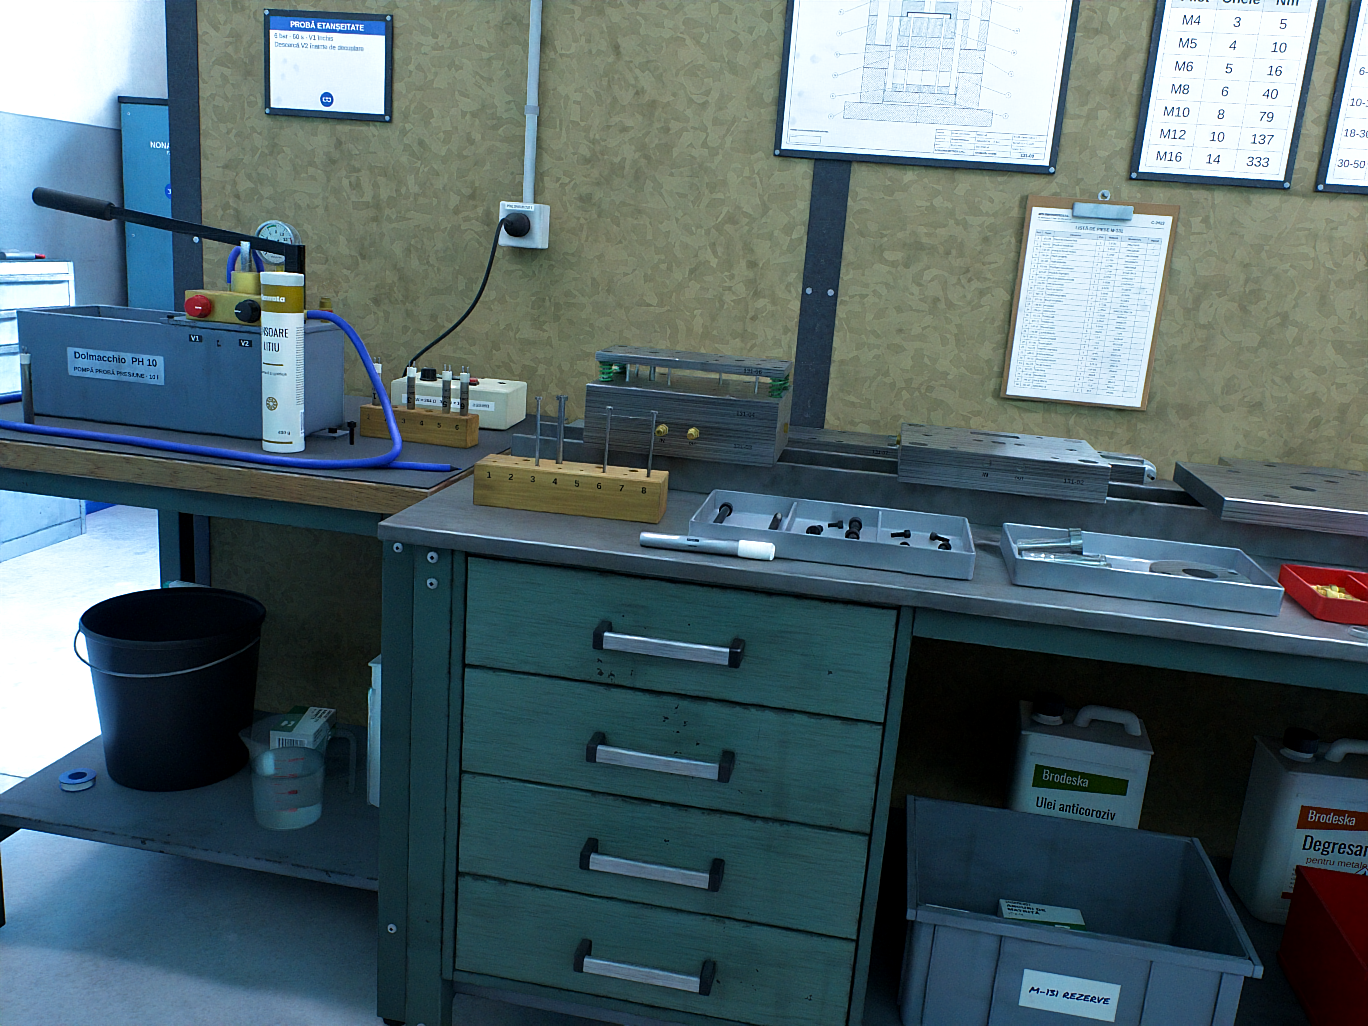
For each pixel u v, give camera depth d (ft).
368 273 6.689
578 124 6.286
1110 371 6.041
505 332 6.619
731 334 6.387
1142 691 6.412
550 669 4.158
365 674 7.277
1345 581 4.089
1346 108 5.587
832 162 6.084
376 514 4.796
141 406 5.341
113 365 5.319
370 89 6.428
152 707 5.840
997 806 6.713
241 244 5.366
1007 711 6.577
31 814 5.705
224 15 6.507
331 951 5.876
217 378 5.240
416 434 5.504
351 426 5.311
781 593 3.965
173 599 6.535
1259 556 4.543
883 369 6.280
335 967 5.755
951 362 6.207
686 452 4.757
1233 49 5.618
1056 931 4.389
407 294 6.675
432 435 5.485
